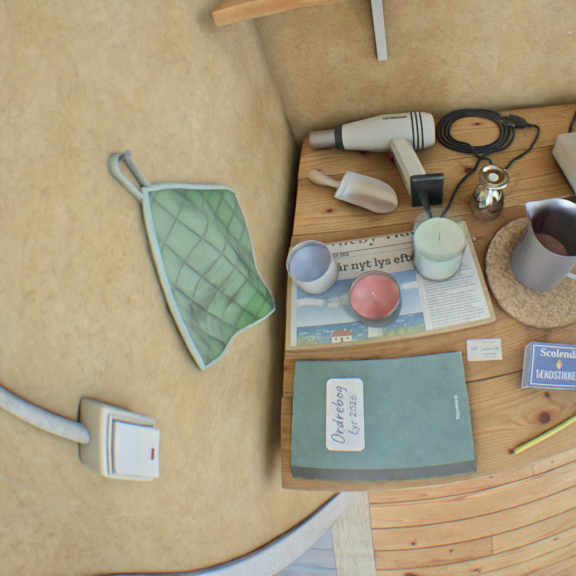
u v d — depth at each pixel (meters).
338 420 0.297
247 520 0.182
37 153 0.119
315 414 0.303
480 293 0.391
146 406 0.153
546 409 0.280
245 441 0.256
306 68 0.584
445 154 0.595
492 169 0.458
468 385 0.321
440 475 0.240
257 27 0.515
